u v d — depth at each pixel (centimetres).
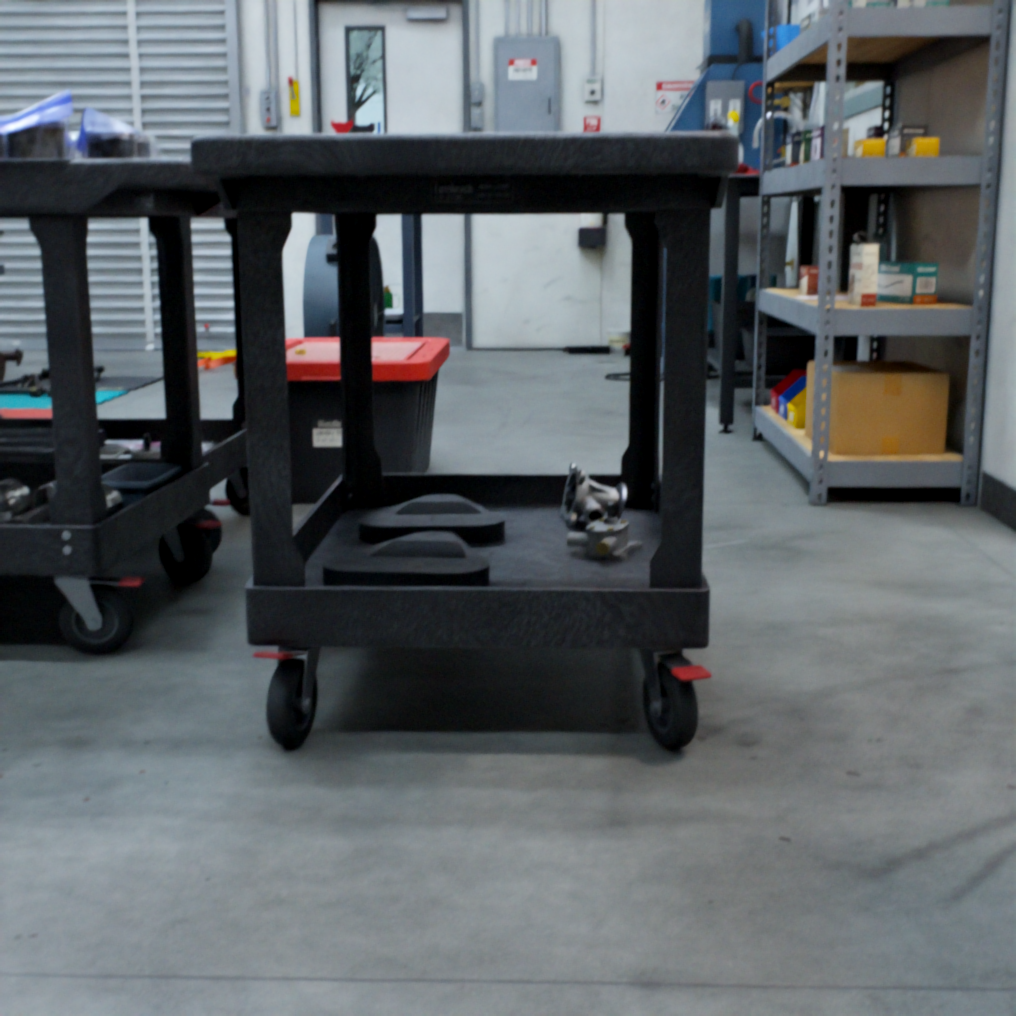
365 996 136.6
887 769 192.8
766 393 620.6
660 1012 133.6
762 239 474.6
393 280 844.1
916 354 436.7
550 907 154.2
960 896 156.5
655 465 273.8
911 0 376.8
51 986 138.7
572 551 240.7
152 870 163.4
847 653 244.8
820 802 181.9
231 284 834.7
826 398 367.5
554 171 161.8
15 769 194.0
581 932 148.7
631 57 804.9
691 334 186.8
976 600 278.9
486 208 183.2
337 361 363.6
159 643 252.2
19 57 812.6
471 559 223.9
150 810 180.2
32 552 236.3
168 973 141.0
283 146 161.9
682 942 146.6
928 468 370.8
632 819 176.9
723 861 165.1
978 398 366.2
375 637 195.6
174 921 151.5
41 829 174.7
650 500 280.8
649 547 246.8
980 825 174.8
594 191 182.2
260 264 186.8
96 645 244.5
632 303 273.8
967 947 145.5
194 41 806.8
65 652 247.2
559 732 207.2
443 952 144.7
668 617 193.5
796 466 399.6
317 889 158.6
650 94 808.7
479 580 217.3
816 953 144.3
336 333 514.8
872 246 366.0
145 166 221.4
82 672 236.0
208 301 837.2
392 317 656.3
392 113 824.3
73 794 185.4
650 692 200.7
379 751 200.0
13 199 224.3
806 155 443.8
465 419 541.4
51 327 229.3
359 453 281.7
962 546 325.5
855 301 375.6
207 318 837.9
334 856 166.8
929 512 363.9
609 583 222.2
